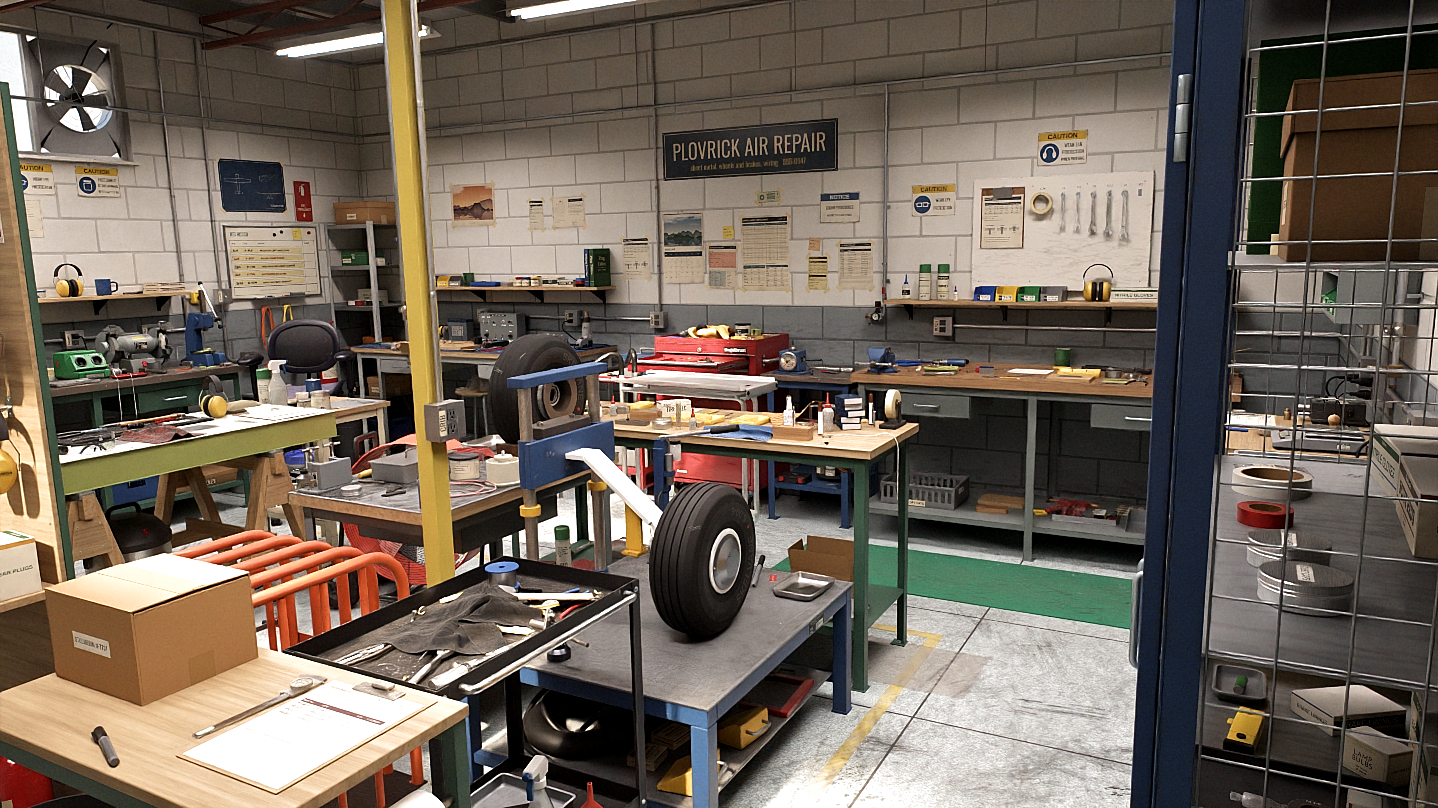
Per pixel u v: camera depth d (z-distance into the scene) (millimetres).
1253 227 1224
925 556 4848
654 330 6406
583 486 4483
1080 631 3896
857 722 3189
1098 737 3063
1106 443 5151
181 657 1671
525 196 6742
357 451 4264
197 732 1517
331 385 5821
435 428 2637
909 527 5370
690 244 6166
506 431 3357
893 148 5454
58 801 2067
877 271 5609
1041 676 3500
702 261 6144
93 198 5752
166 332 6191
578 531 4504
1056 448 5236
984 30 5123
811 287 5819
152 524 4155
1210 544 1152
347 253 7214
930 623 4008
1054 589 4355
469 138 6902
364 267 7038
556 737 2727
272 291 6835
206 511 4704
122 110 5787
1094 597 4248
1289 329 4668
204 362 5897
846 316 5744
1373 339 3442
